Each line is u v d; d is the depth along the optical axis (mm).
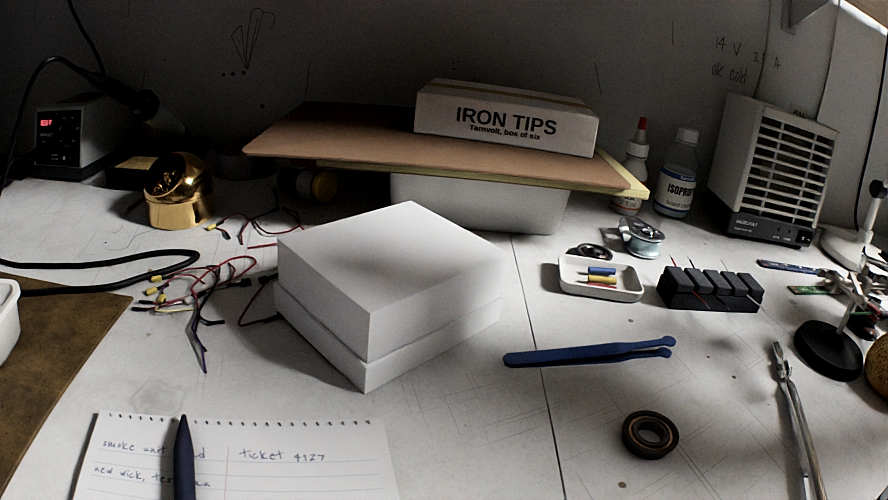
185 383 242
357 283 259
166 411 220
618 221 527
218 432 208
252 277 352
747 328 343
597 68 576
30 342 232
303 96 603
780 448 220
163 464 182
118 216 418
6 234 353
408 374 277
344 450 212
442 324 289
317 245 288
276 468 196
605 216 536
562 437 239
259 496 180
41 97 594
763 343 324
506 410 256
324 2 551
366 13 557
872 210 472
